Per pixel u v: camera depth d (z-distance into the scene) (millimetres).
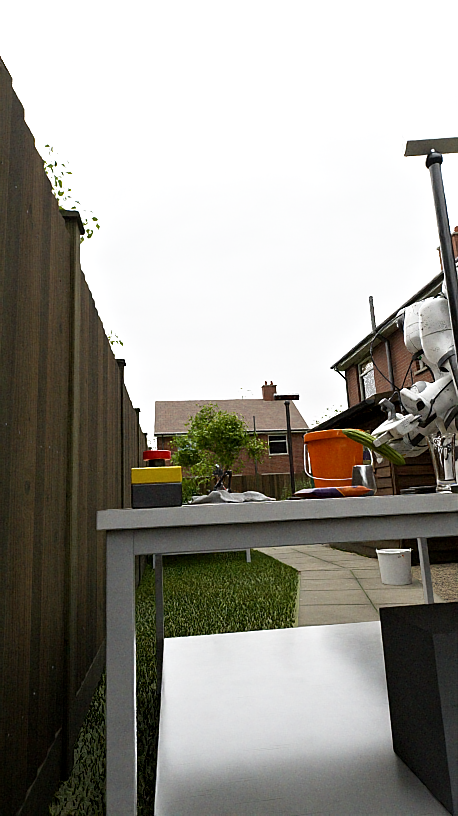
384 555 4366
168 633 2958
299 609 3522
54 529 1444
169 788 977
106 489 2639
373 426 6139
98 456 2378
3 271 1027
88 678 1932
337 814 872
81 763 1497
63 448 1592
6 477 1022
